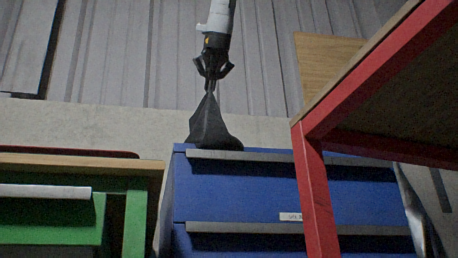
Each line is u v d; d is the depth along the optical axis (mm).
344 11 2479
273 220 1015
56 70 1899
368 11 2350
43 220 754
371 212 1077
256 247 974
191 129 1174
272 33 2275
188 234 959
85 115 1627
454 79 600
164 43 2098
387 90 617
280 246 986
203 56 1200
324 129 643
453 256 1621
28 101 1611
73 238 748
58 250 811
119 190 829
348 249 1014
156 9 2244
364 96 571
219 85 2068
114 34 2067
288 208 1039
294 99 2097
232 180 1048
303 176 641
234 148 1068
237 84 2054
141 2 2208
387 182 1132
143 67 1999
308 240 602
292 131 694
